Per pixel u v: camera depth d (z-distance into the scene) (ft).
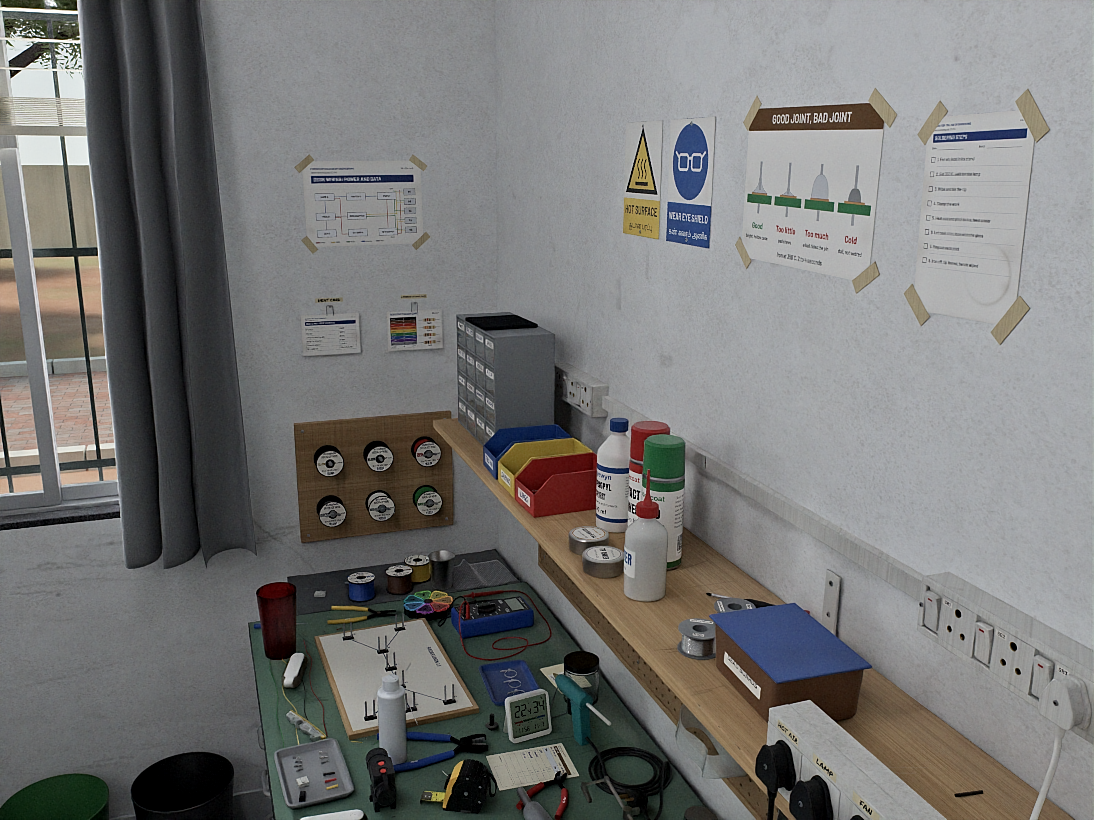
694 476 5.378
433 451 8.541
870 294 3.849
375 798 5.401
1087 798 3.057
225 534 8.090
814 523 4.242
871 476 3.933
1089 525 2.969
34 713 8.138
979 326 3.324
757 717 3.632
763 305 4.584
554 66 6.885
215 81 7.461
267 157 7.720
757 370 4.679
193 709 8.606
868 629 4.030
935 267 3.495
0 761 8.137
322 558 8.680
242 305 7.925
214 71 7.442
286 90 7.650
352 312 8.246
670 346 5.528
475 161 8.296
